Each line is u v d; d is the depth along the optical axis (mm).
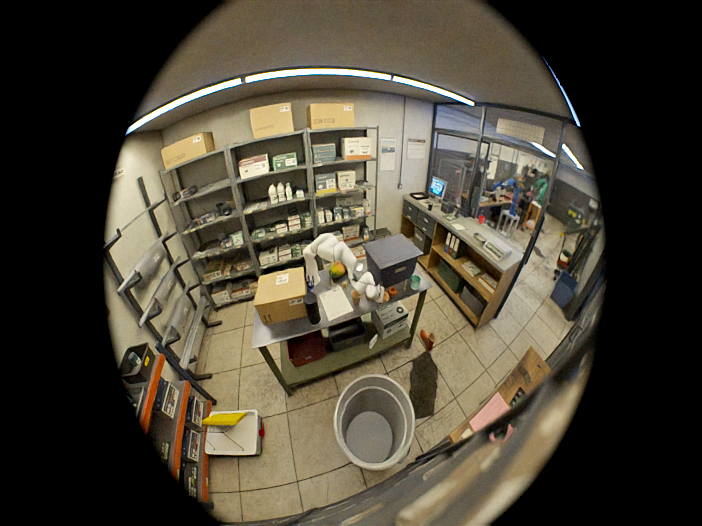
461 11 406
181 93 832
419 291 1522
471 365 1825
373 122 2494
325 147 2070
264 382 1754
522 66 594
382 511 325
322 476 1138
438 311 2491
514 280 1912
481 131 1932
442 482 356
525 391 771
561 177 5311
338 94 2128
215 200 2148
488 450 320
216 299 2392
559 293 2211
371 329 2040
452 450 638
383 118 2509
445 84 1502
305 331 1245
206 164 1874
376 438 1378
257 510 844
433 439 1321
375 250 1539
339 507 702
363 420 1507
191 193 1649
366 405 1476
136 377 656
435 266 3118
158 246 1297
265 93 1764
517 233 4446
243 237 2226
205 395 1338
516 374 870
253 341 1158
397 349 2092
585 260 3030
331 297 1493
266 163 1886
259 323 1279
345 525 299
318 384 1788
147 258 1115
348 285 1599
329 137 2394
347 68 1299
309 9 491
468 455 403
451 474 368
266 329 1242
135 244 1039
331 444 1349
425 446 1286
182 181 1799
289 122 1765
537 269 3105
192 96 915
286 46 794
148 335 1067
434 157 3037
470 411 1446
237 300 2534
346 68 1297
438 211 2762
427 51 870
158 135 1317
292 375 1622
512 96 1143
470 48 674
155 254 1234
